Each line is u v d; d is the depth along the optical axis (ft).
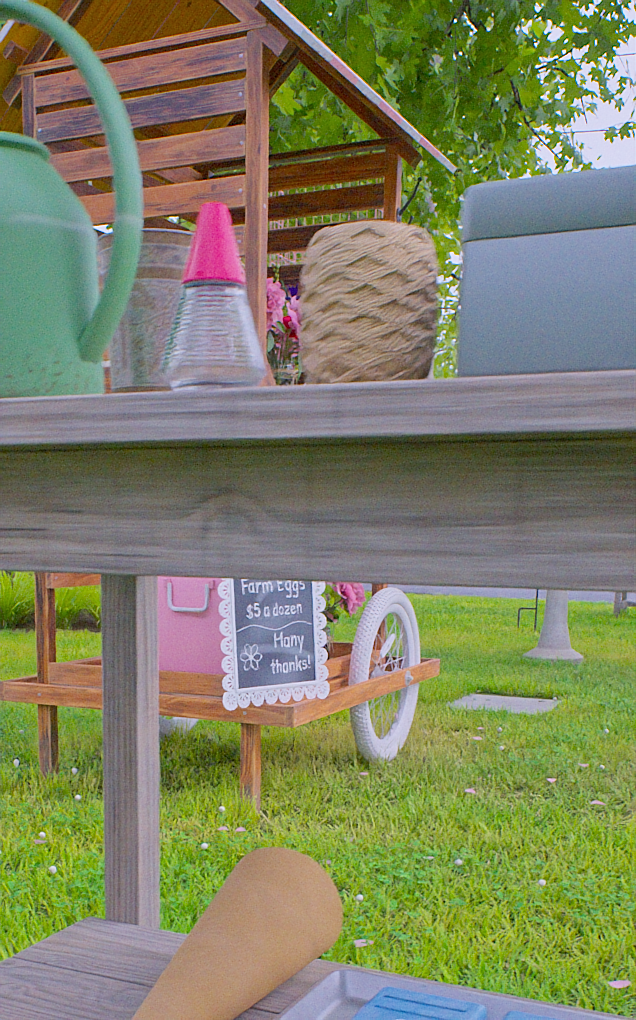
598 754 11.825
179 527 2.164
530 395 1.721
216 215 2.072
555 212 1.705
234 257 2.086
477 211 1.753
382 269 1.928
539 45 26.066
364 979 3.562
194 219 11.514
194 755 11.750
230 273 2.074
